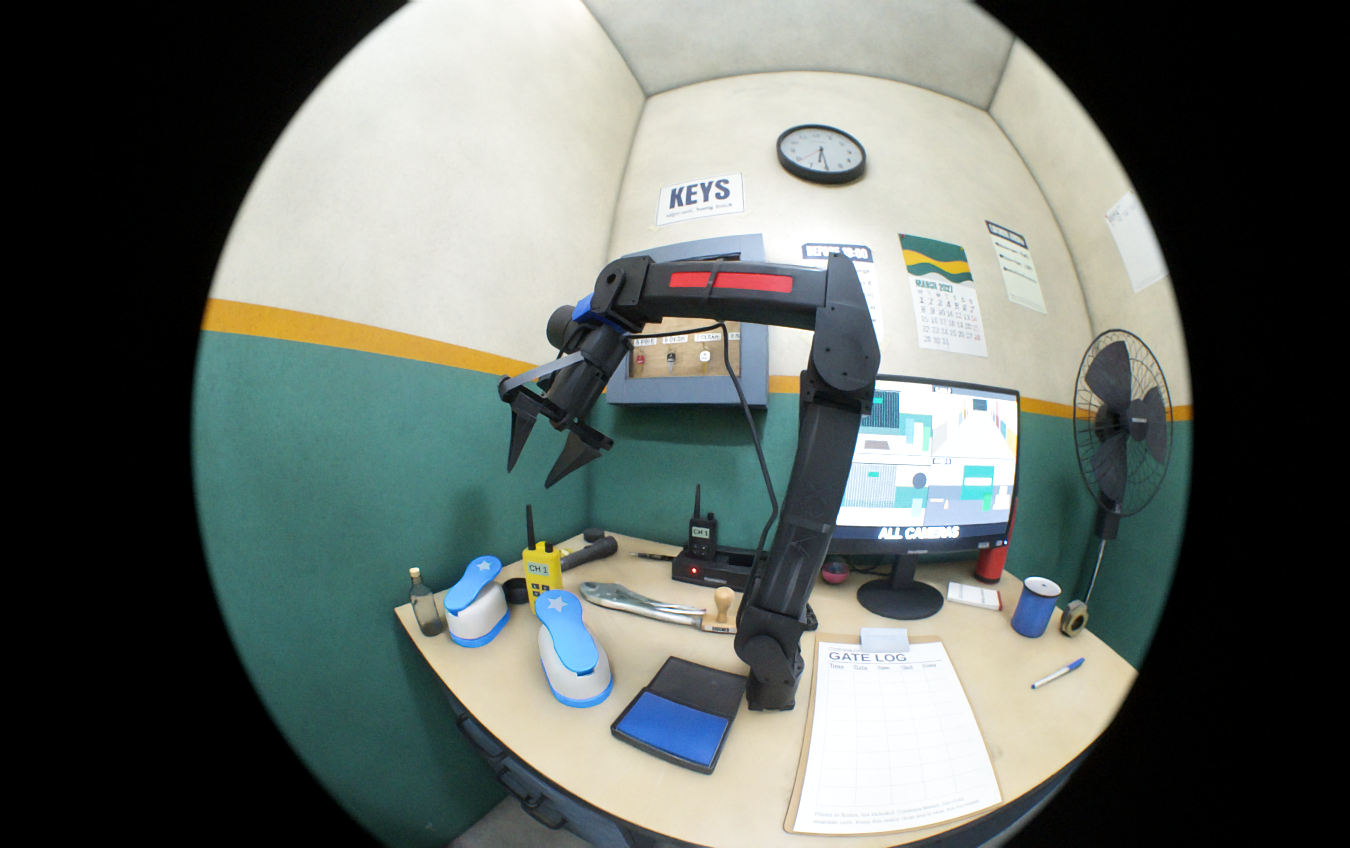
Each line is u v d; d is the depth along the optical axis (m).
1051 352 0.348
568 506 0.731
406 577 0.279
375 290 0.212
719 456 0.694
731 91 0.664
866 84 0.459
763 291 0.229
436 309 0.335
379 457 0.258
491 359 0.475
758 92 0.627
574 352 0.305
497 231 0.417
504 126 0.308
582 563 0.574
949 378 0.504
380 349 0.245
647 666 0.294
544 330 0.612
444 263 0.325
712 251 0.608
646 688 0.241
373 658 0.161
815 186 0.597
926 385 0.380
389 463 0.276
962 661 0.192
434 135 0.178
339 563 0.160
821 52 0.405
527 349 0.568
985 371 0.461
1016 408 0.304
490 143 0.303
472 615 0.254
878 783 0.086
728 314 0.268
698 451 0.711
